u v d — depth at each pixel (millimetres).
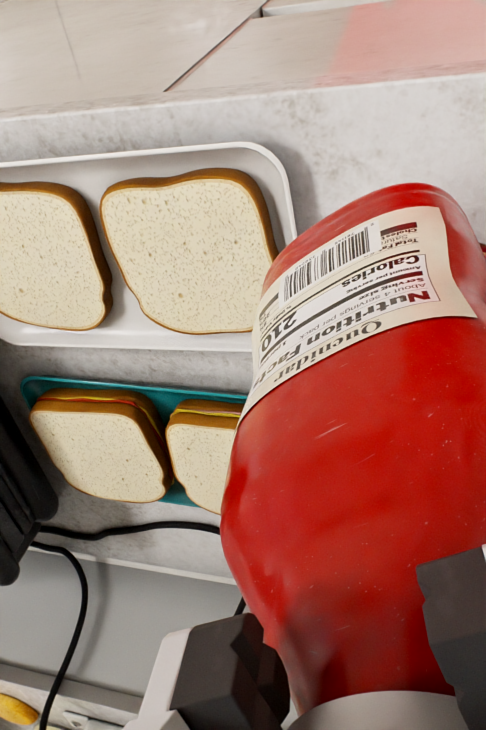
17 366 511
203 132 339
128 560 670
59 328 446
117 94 443
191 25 584
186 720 88
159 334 434
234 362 441
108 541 656
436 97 296
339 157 327
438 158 313
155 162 351
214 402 463
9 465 540
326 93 308
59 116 356
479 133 300
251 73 424
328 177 335
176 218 360
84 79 494
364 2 560
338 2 566
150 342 436
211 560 622
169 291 396
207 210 351
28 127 366
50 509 585
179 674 93
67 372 499
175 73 459
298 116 319
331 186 338
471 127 300
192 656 95
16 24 777
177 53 507
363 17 491
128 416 466
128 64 507
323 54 429
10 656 614
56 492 621
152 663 584
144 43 559
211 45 508
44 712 555
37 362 501
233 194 340
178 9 660
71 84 489
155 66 486
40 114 361
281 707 100
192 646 97
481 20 426
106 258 408
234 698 86
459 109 296
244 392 458
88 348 474
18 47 652
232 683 87
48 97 470
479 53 372
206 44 514
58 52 595
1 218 395
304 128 322
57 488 616
